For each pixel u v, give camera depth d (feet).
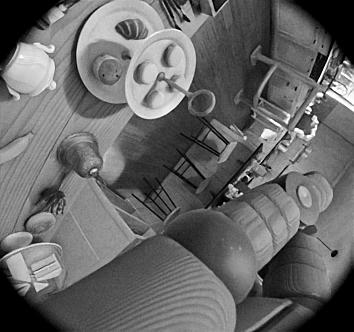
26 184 1.575
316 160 13.634
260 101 13.316
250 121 14.585
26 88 0.895
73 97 1.407
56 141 1.550
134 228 6.235
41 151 1.495
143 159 7.282
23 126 1.248
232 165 8.679
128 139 5.881
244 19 5.790
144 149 6.879
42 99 1.235
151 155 7.510
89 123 1.685
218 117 9.789
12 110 1.116
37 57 0.846
